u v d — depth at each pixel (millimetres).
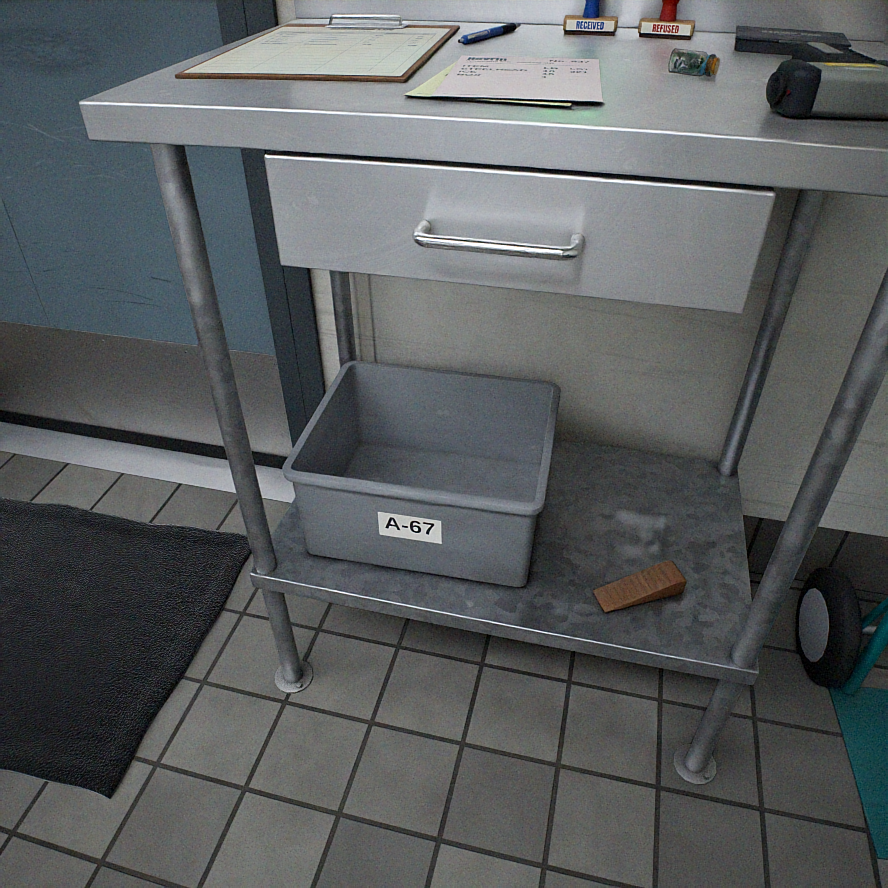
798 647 1247
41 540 1494
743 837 1019
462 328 1237
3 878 979
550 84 618
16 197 1385
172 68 712
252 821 1046
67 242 1423
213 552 1464
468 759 1121
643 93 603
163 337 1516
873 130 517
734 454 1179
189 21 1098
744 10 840
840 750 1120
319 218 626
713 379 1177
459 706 1194
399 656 1272
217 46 1112
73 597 1372
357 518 1001
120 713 1179
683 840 1018
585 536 1102
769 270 1045
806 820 1035
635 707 1188
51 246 1440
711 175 523
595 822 1041
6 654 1270
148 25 1117
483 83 622
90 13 1126
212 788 1085
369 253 635
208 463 1691
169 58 1142
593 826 1037
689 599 1004
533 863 997
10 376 1714
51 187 1351
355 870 992
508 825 1040
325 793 1079
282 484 1630
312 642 1297
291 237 644
